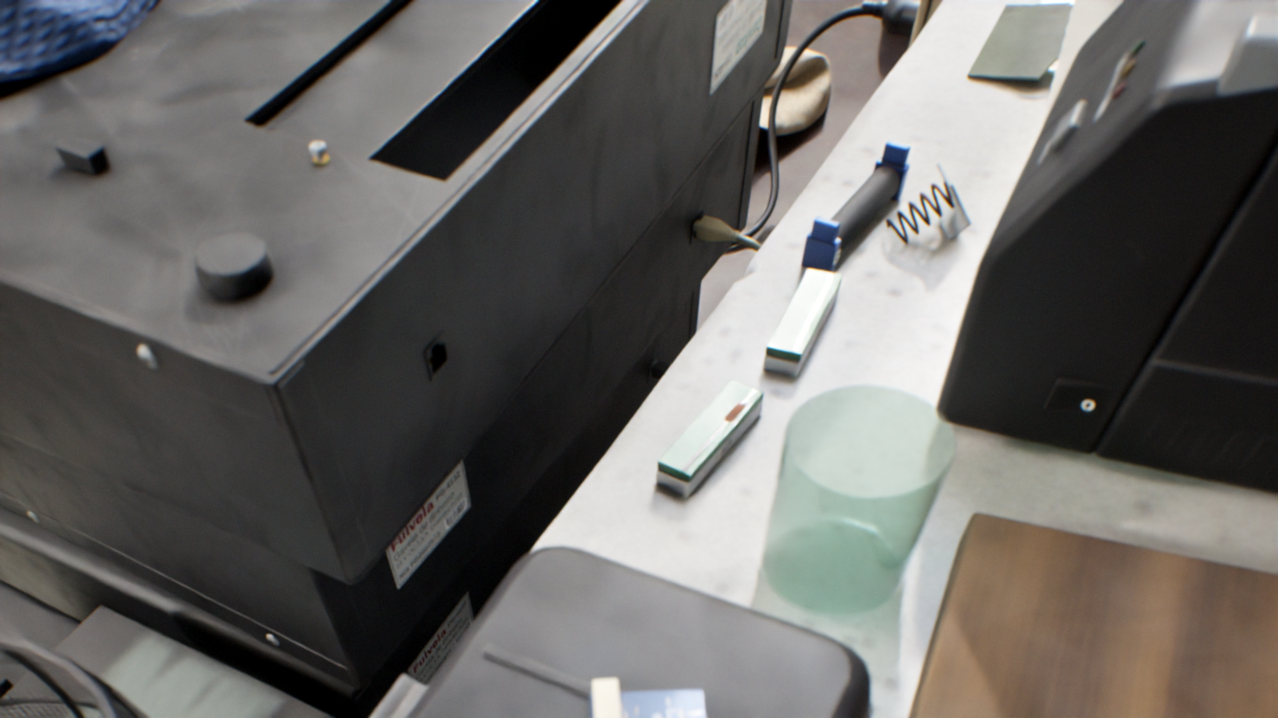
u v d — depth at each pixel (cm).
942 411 38.9
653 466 39.9
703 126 47.1
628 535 37.9
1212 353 33.1
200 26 38.8
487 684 27.5
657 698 26.5
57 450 38.6
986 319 35.3
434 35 38.7
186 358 28.6
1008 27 53.6
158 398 31.3
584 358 49.6
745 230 80.0
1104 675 30.9
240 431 30.3
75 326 30.4
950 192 45.7
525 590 29.4
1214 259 31.1
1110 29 37.6
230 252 29.5
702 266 58.1
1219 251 30.9
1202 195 30.0
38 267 30.8
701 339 44.1
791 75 84.1
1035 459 38.6
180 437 32.6
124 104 35.9
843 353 42.9
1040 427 37.6
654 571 36.8
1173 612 32.0
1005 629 32.1
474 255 33.9
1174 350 33.5
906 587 35.6
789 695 26.6
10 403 37.4
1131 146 29.7
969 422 38.7
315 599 38.7
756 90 51.4
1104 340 34.2
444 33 38.7
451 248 32.6
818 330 43.1
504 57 39.1
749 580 36.3
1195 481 37.4
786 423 40.8
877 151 51.0
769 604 35.6
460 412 37.0
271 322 28.9
